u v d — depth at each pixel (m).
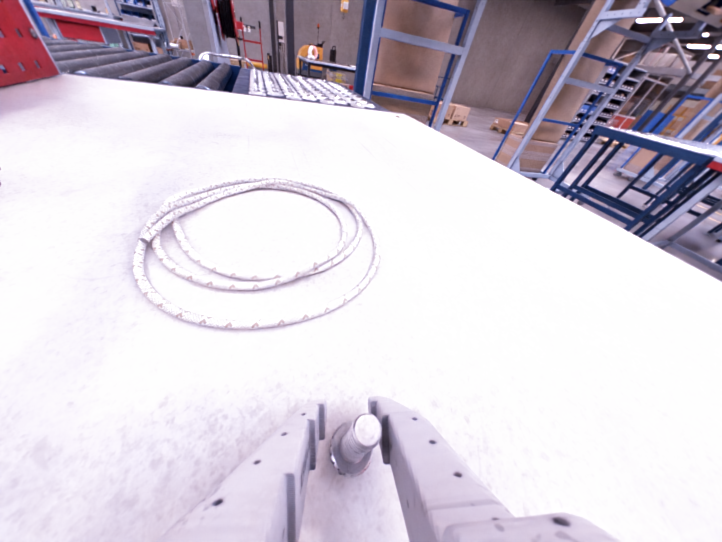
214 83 0.618
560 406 0.105
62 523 0.061
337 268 0.150
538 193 0.324
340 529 0.068
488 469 0.084
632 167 4.497
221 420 0.083
